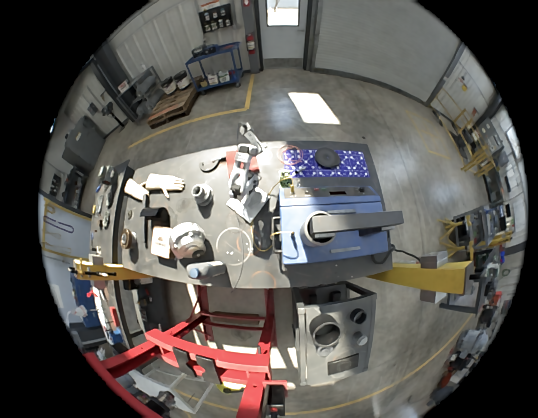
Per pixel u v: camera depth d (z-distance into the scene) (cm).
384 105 217.2
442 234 150.6
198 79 206.5
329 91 218.4
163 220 64.5
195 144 186.5
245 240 66.4
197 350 53.4
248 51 182.2
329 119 196.4
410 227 154.9
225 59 196.0
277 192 72.1
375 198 59.8
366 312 58.5
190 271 40.7
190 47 138.3
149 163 182.2
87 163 163.2
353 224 36.8
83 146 123.1
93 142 167.1
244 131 48.9
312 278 62.2
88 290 65.5
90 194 174.5
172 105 200.7
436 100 209.6
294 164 75.8
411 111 223.0
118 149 202.6
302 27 141.1
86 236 106.6
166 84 168.6
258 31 142.4
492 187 155.2
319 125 192.4
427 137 202.4
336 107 205.2
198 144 186.2
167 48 113.4
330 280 61.8
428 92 195.0
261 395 30.7
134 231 66.5
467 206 163.0
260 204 69.6
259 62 219.5
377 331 122.6
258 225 68.2
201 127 195.4
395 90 240.0
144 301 98.9
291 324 130.4
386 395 74.1
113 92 104.8
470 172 190.5
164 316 109.2
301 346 55.1
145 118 221.4
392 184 170.0
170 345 48.7
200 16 71.4
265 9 95.6
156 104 206.0
